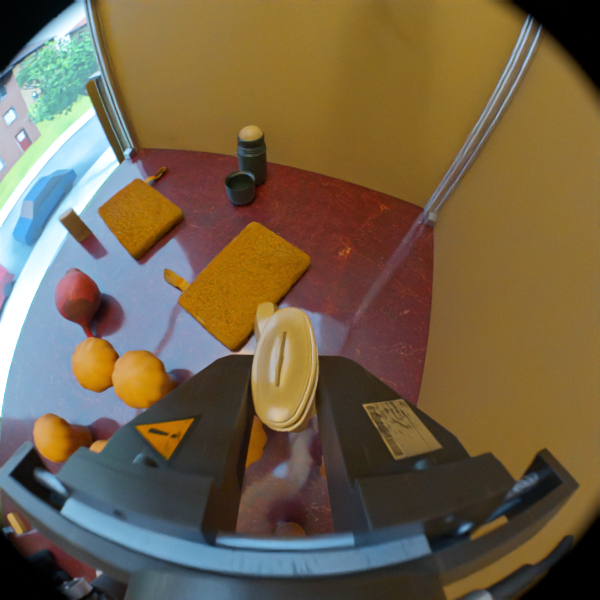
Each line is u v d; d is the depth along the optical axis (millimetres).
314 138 359
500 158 208
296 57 237
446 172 330
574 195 100
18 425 223
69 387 266
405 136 305
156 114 358
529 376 131
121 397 202
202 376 92
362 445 60
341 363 106
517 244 177
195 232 365
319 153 384
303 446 271
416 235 389
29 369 263
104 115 563
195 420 67
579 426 69
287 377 88
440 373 265
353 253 367
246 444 83
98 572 142
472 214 271
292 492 249
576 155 88
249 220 377
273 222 378
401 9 134
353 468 52
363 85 254
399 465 52
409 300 345
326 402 85
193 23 190
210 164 422
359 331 325
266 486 250
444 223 357
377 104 274
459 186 318
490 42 120
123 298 320
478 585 61
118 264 339
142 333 305
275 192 401
